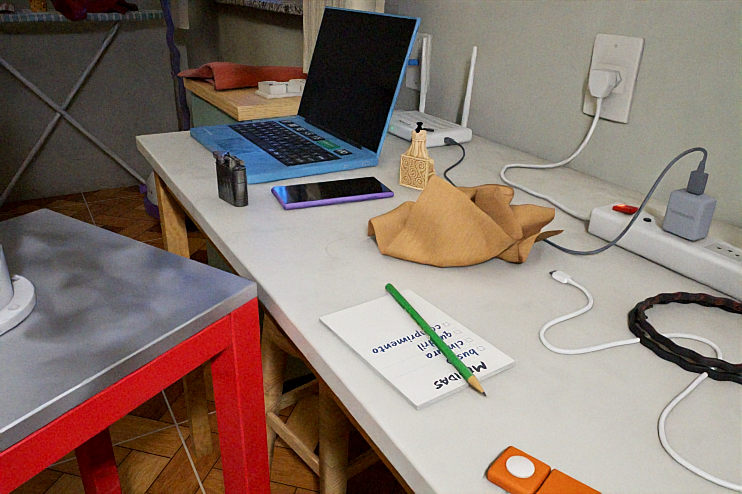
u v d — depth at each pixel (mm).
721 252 596
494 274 615
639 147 864
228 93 1323
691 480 367
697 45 763
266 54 2046
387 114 930
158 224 2614
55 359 439
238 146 981
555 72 971
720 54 740
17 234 640
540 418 415
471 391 440
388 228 656
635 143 869
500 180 900
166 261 590
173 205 1112
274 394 1191
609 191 866
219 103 1299
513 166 961
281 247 662
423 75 1185
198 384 1292
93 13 2350
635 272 627
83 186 2952
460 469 371
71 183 2918
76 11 2267
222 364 570
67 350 449
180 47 2938
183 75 1467
